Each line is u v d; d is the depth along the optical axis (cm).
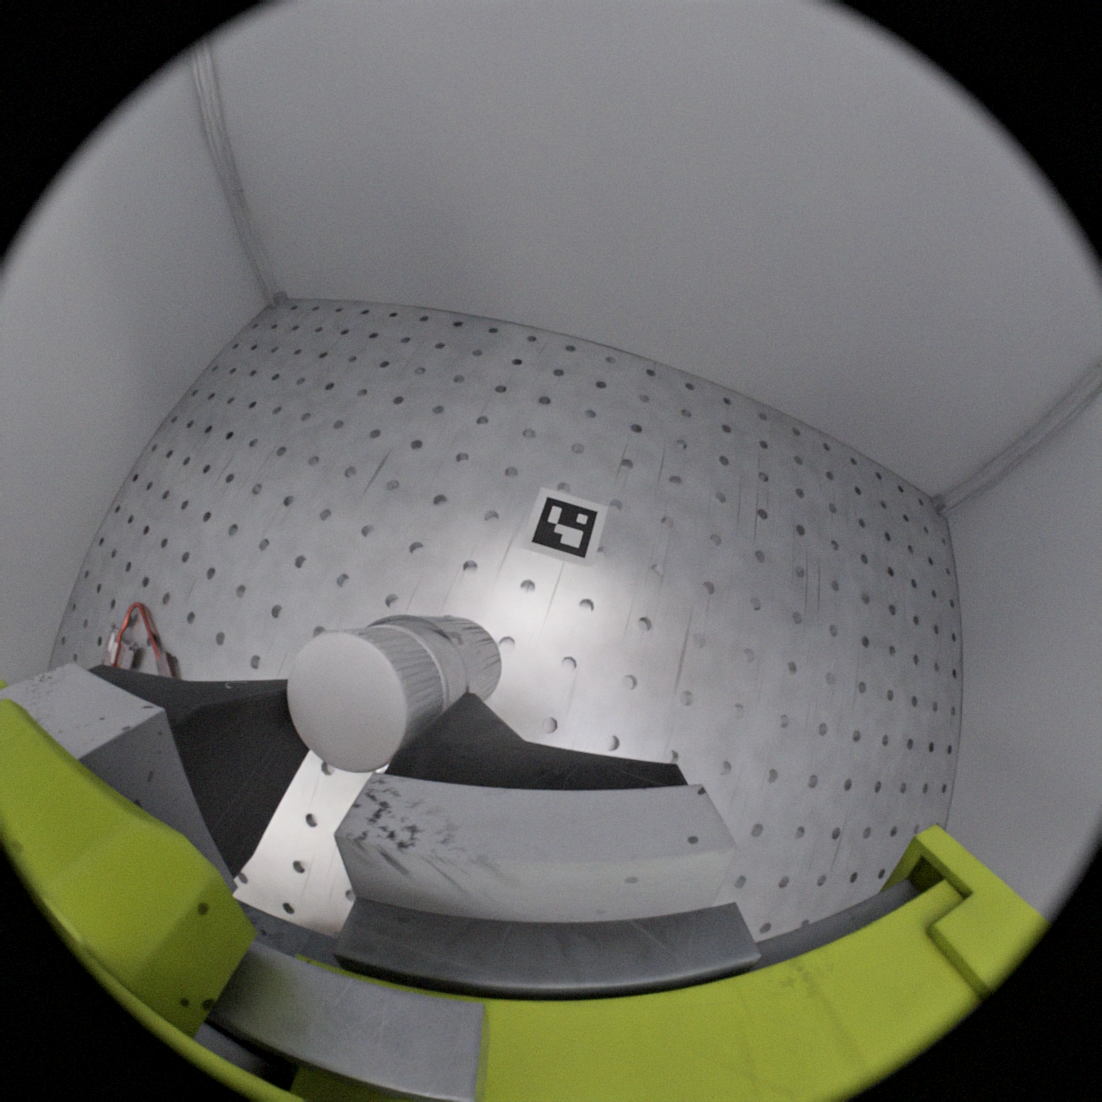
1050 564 20.9
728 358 41.3
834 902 22.2
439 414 39.5
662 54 13.2
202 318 36.5
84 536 27.7
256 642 28.7
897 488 42.8
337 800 24.6
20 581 17.1
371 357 42.6
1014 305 15.2
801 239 24.9
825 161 16.8
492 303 44.4
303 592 30.9
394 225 35.4
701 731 29.3
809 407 42.2
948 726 29.6
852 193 18.2
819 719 30.0
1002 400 24.4
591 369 43.9
